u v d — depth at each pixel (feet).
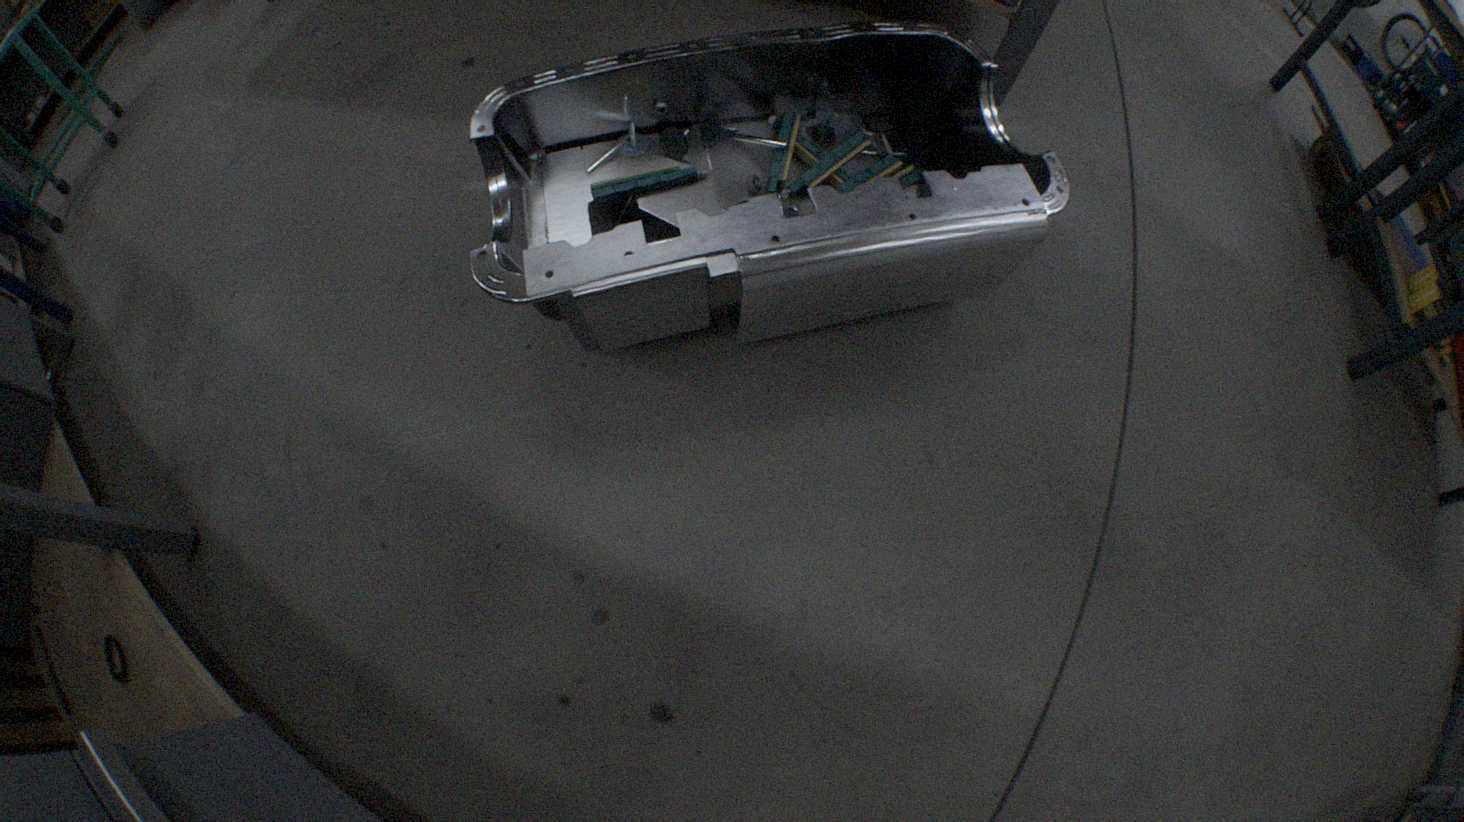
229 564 1.637
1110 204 2.142
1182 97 2.490
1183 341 1.942
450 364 1.892
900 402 1.858
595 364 1.892
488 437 1.817
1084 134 2.273
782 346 1.912
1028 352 1.914
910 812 1.441
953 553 1.710
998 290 1.986
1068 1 2.707
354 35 2.550
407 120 2.259
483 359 1.897
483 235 2.045
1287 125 2.639
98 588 1.036
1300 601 1.540
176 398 1.845
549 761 1.504
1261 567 1.621
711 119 1.779
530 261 1.304
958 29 2.472
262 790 0.713
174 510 1.685
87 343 1.951
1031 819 1.391
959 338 1.926
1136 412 1.847
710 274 1.306
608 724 1.551
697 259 1.312
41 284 2.171
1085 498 1.753
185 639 1.508
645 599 1.674
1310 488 1.715
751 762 1.516
